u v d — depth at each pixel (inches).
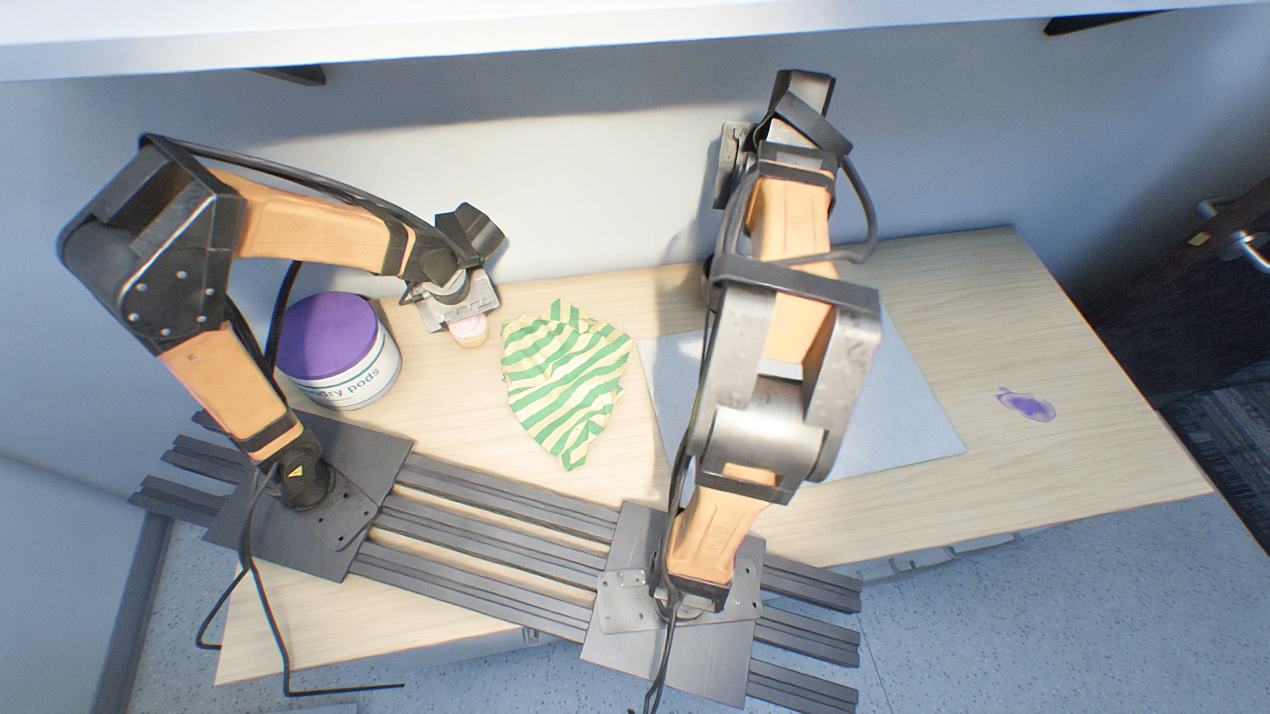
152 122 23.60
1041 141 34.59
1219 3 17.59
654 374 33.32
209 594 58.19
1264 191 32.44
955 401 33.30
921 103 30.24
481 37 14.40
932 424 32.19
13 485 45.37
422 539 27.31
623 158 29.83
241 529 22.42
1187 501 67.60
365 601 26.29
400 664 43.42
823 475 12.80
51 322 32.77
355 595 26.42
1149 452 31.96
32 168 24.41
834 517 29.26
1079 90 31.49
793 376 33.66
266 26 13.34
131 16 13.36
